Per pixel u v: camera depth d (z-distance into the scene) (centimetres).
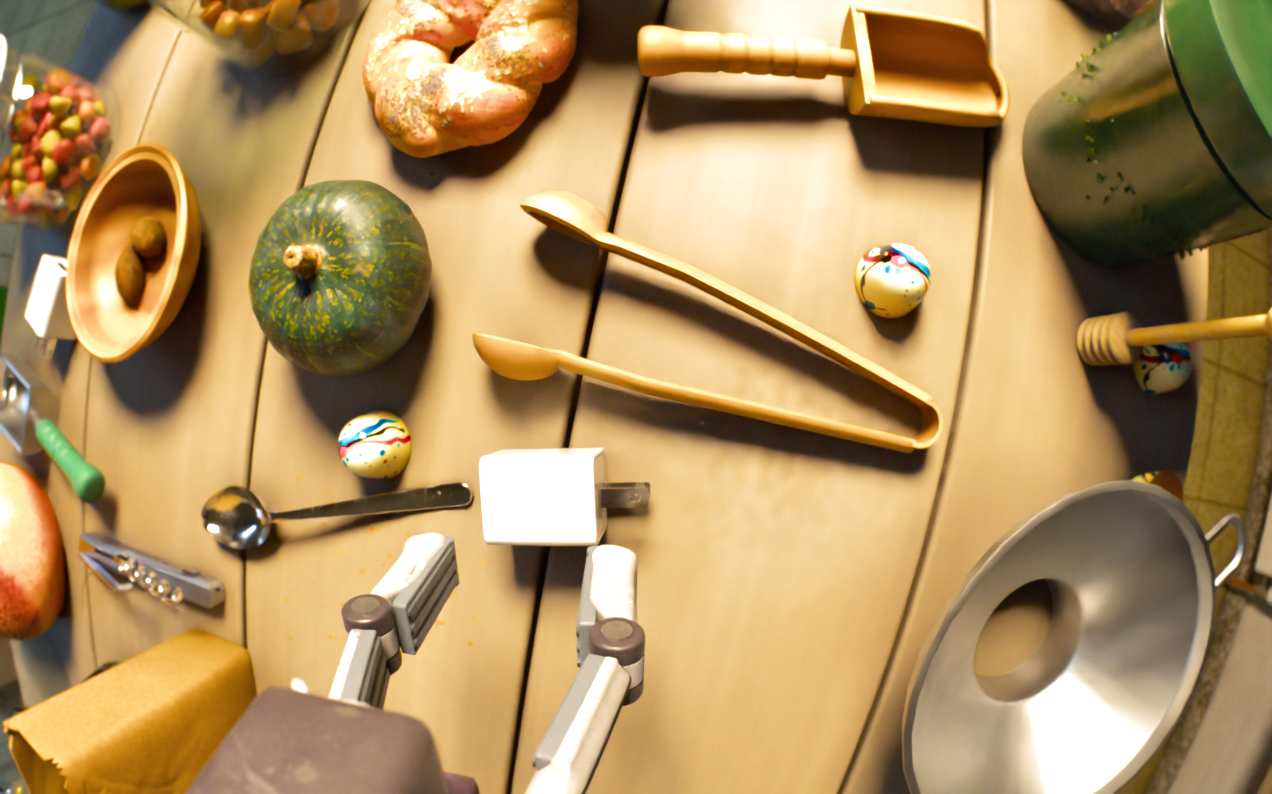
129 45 23.1
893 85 20.7
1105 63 14.2
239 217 22.6
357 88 22.2
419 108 19.6
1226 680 82.3
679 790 21.9
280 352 18.6
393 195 19.1
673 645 21.8
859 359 19.8
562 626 22.0
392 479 22.3
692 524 21.7
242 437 22.7
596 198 21.7
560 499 18.9
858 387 21.3
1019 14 20.6
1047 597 20.9
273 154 22.5
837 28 21.1
